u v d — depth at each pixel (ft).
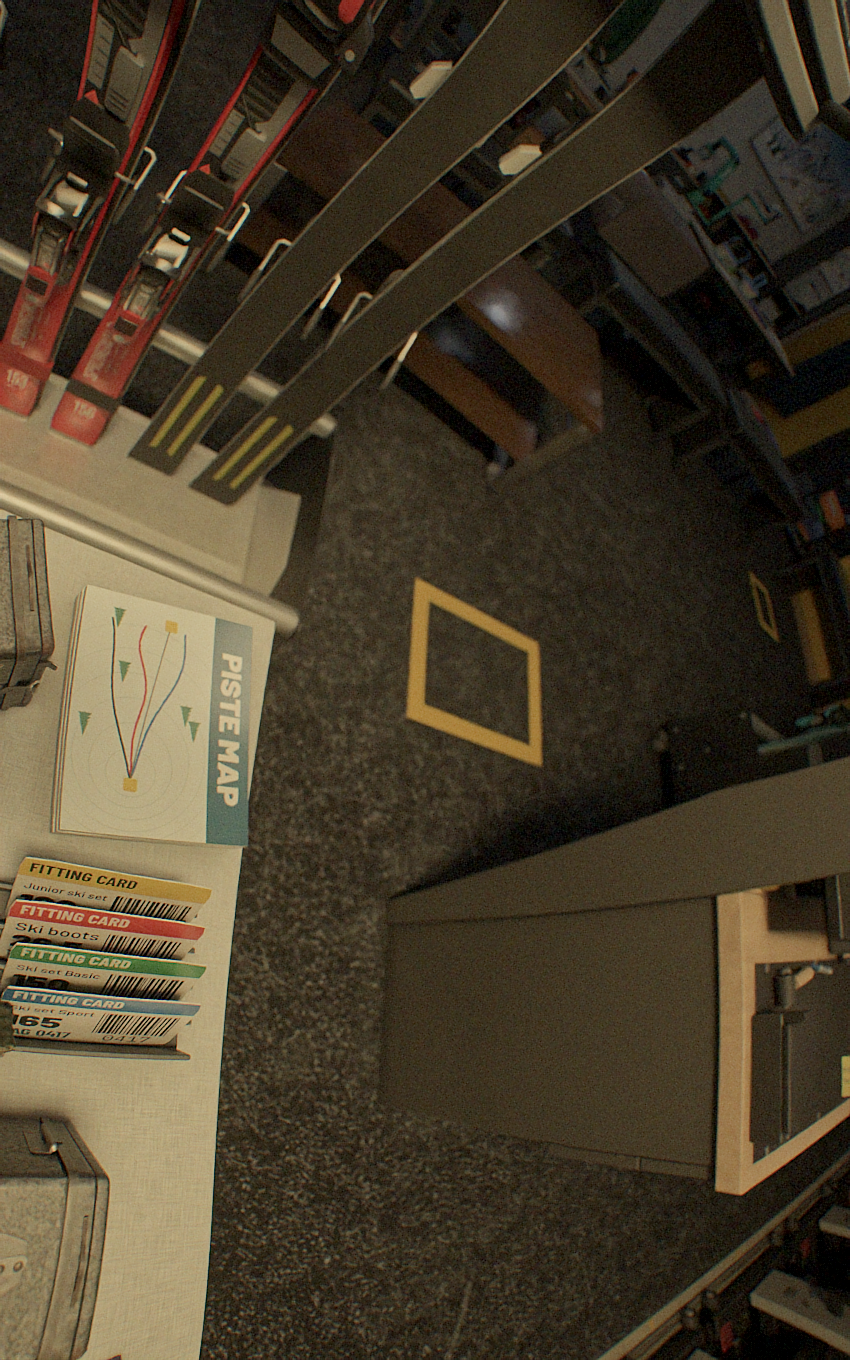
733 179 15.516
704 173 14.522
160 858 1.046
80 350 4.145
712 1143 2.381
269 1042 3.729
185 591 1.220
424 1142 4.177
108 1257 0.760
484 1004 3.693
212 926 1.069
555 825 6.124
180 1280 0.809
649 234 10.976
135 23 1.453
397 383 6.524
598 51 9.085
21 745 0.942
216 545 3.922
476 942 3.909
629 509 9.435
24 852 0.899
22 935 0.782
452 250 2.235
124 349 2.815
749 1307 6.254
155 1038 0.899
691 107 1.544
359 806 4.722
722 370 18.640
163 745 1.045
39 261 2.049
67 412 3.268
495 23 1.431
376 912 4.547
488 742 5.823
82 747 0.953
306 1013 3.957
